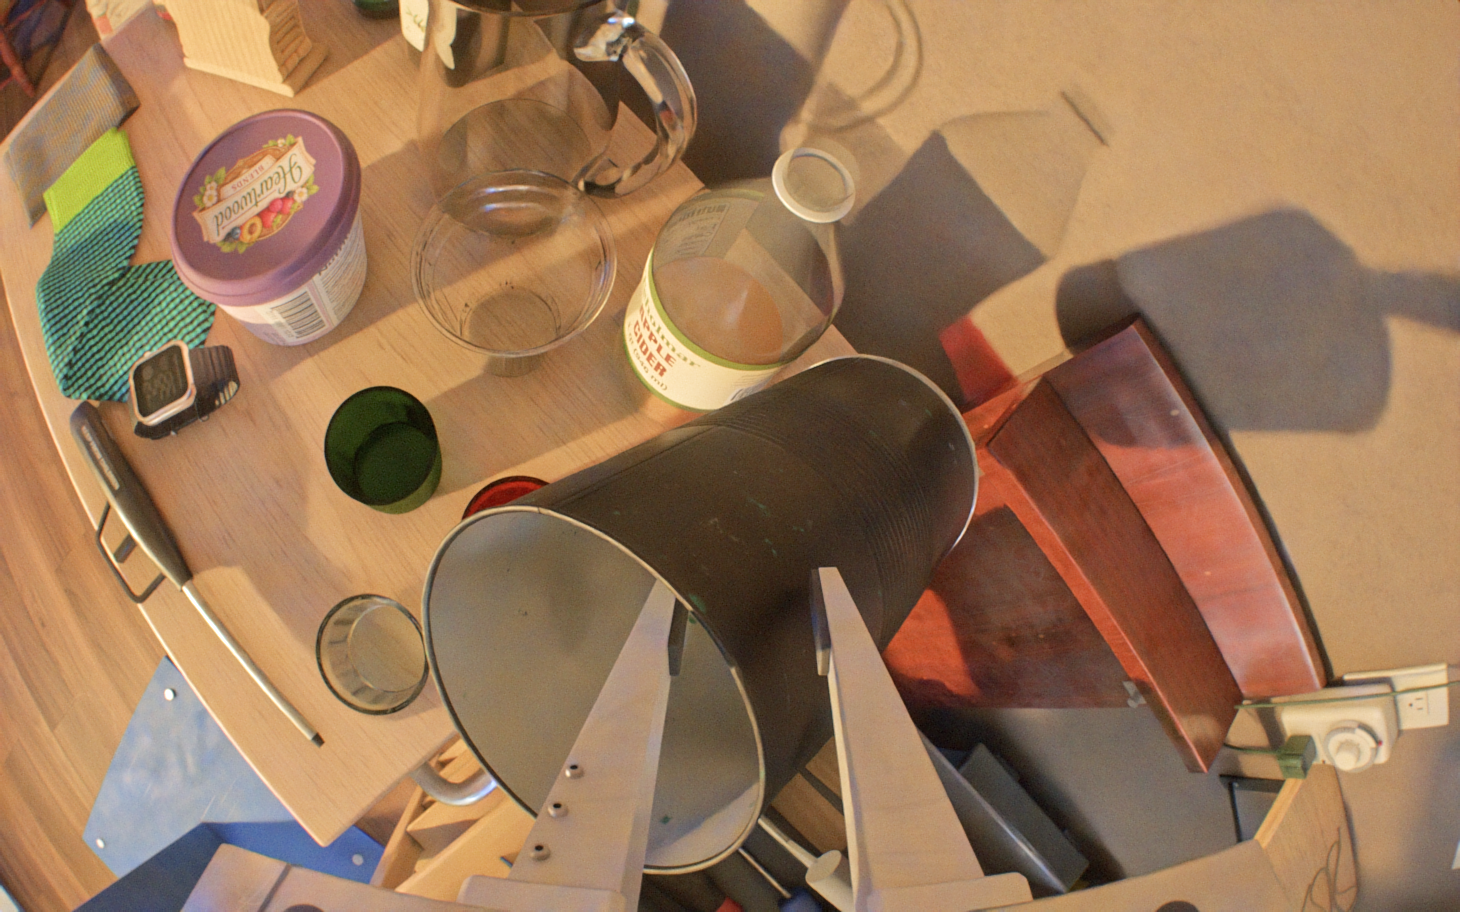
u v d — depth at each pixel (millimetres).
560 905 81
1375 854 377
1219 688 436
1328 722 356
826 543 197
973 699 777
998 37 326
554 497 174
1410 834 317
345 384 434
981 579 628
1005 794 871
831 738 541
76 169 388
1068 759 839
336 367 434
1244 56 219
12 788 903
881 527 223
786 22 429
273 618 400
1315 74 190
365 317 443
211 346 375
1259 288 297
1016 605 611
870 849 92
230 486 406
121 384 387
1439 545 247
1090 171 343
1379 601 312
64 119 393
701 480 190
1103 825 881
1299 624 371
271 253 328
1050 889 477
